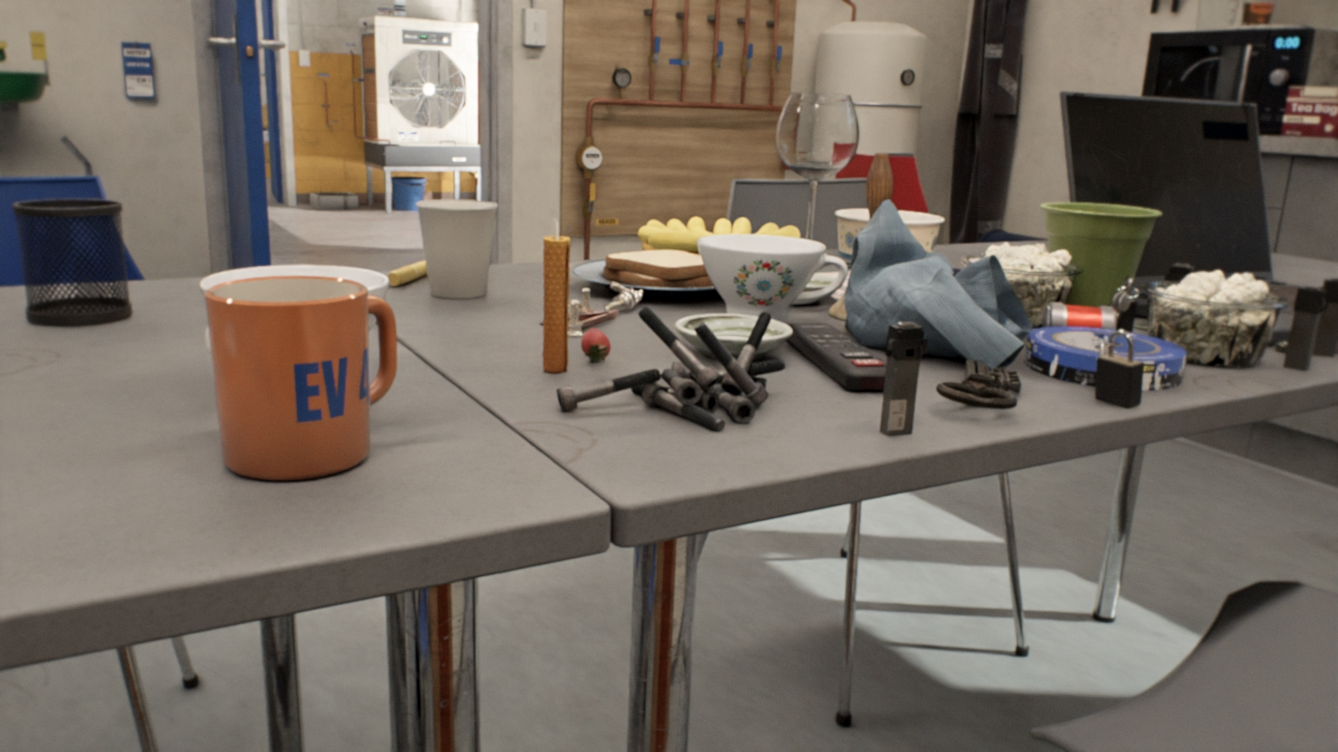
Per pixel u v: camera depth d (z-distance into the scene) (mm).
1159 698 880
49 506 491
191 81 2950
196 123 2984
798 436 643
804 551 2224
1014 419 698
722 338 800
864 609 1976
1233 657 947
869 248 898
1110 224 1013
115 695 1595
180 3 2886
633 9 3550
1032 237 3882
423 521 493
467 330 893
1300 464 2792
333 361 527
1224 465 2894
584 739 1539
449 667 553
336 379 531
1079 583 2122
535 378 751
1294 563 2259
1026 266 992
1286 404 817
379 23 7701
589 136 3533
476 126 8277
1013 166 4191
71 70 2796
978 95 4136
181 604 423
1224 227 1243
